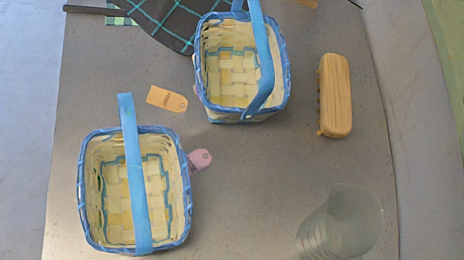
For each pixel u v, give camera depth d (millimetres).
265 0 932
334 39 870
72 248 702
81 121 818
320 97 770
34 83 1890
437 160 572
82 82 859
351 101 795
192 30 900
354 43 862
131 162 539
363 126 765
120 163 772
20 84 1891
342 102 743
